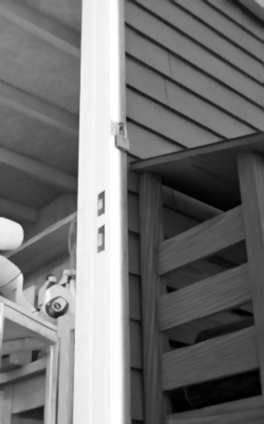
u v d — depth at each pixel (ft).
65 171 12.541
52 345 7.006
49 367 6.882
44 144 11.697
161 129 6.264
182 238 5.119
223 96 7.290
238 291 4.514
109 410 4.606
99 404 4.679
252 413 4.127
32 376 8.795
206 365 4.542
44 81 10.128
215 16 7.845
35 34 8.792
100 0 6.482
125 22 6.503
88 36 6.369
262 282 4.314
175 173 5.567
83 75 6.299
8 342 7.239
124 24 6.528
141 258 5.366
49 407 6.699
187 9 7.406
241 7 8.428
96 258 5.237
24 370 8.752
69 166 12.380
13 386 9.125
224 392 4.588
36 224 13.809
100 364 4.803
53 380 6.797
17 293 8.584
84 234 5.402
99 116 5.845
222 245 4.761
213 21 7.739
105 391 4.670
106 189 5.427
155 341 4.951
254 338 4.288
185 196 6.163
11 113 10.854
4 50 9.487
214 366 4.483
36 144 11.692
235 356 4.367
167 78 6.690
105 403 4.631
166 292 5.528
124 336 4.903
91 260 5.226
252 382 4.409
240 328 4.699
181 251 5.084
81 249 5.443
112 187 5.427
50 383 6.812
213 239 4.851
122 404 4.659
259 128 7.538
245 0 8.251
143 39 6.659
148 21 6.821
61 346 5.823
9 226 7.333
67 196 13.163
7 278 8.402
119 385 4.705
